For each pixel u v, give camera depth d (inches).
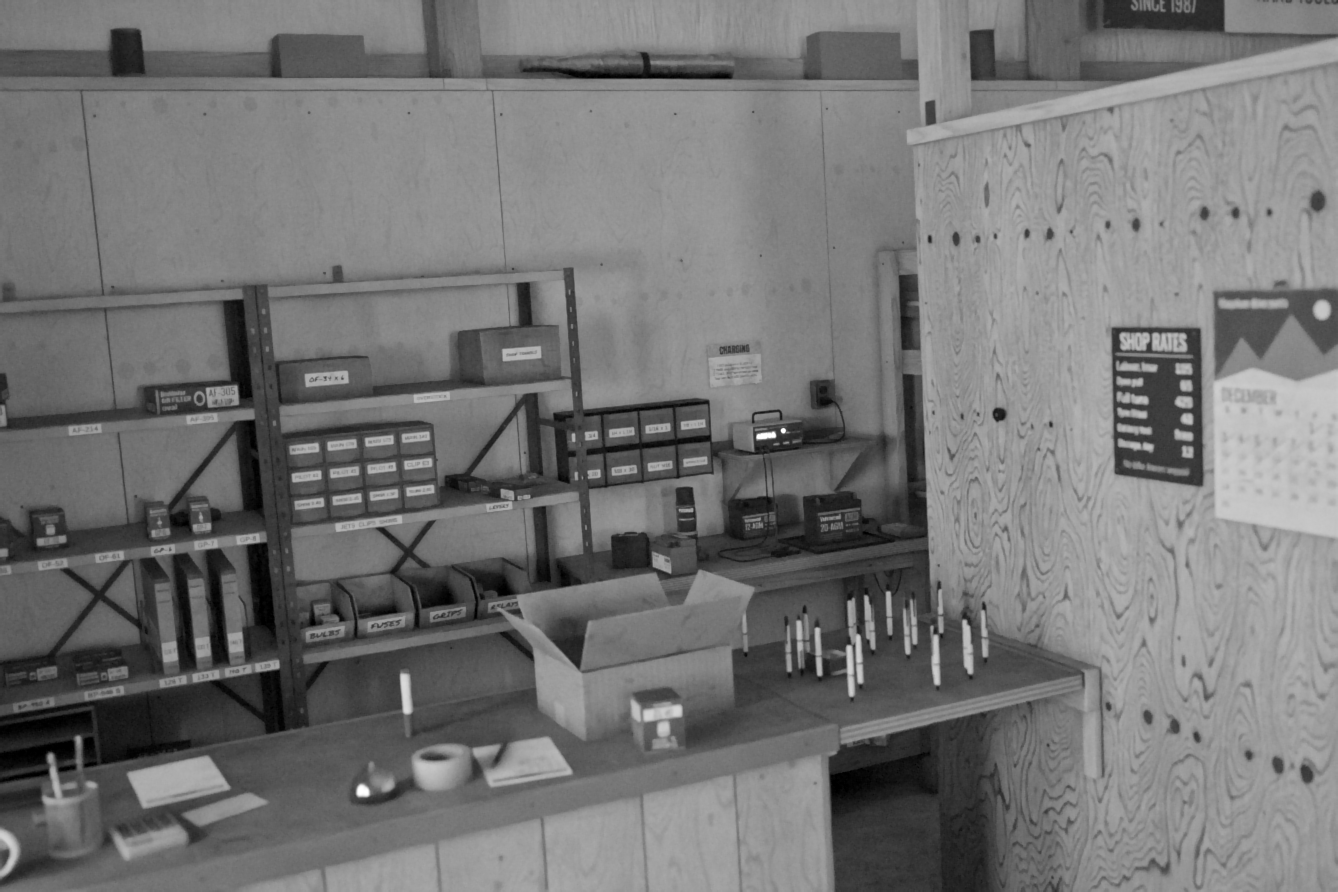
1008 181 119.48
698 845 102.24
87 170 155.95
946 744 137.03
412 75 176.62
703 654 108.38
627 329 185.20
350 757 104.18
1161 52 229.50
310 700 171.52
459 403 176.33
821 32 193.93
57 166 154.64
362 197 169.05
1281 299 94.38
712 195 188.82
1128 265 107.54
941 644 125.12
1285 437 95.27
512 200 177.04
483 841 95.10
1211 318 100.53
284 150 164.74
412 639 157.69
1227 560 101.57
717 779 102.45
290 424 167.70
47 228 154.74
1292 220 93.24
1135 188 106.01
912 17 208.53
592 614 115.88
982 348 125.19
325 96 166.21
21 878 85.45
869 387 201.99
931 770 186.60
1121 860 115.49
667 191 185.97
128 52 157.05
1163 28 219.00
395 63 175.59
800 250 195.28
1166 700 108.76
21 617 156.95
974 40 206.14
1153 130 103.72
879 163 199.52
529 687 119.35
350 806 94.16
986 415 125.69
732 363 191.97
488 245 176.20
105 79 155.79
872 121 198.45
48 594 157.93
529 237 178.40
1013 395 121.91
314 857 88.47
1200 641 104.84
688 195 187.31
